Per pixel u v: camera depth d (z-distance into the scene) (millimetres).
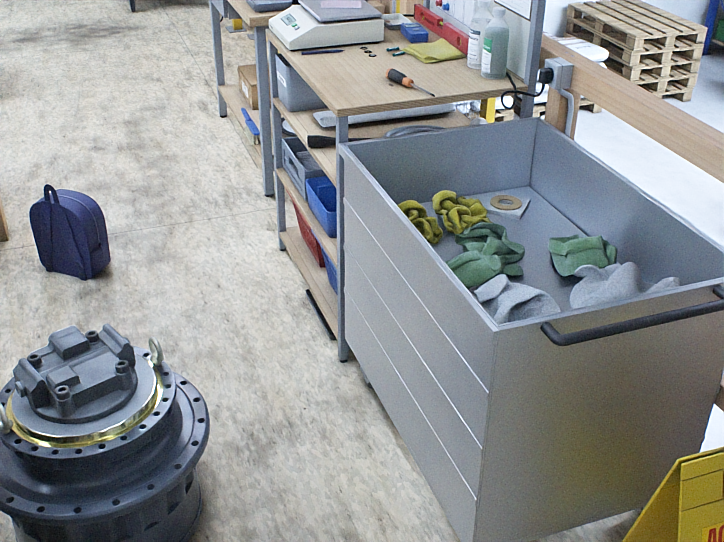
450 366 1859
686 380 1887
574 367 1736
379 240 2171
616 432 1896
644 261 2118
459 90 2422
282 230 3309
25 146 4193
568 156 2364
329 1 2843
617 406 1850
